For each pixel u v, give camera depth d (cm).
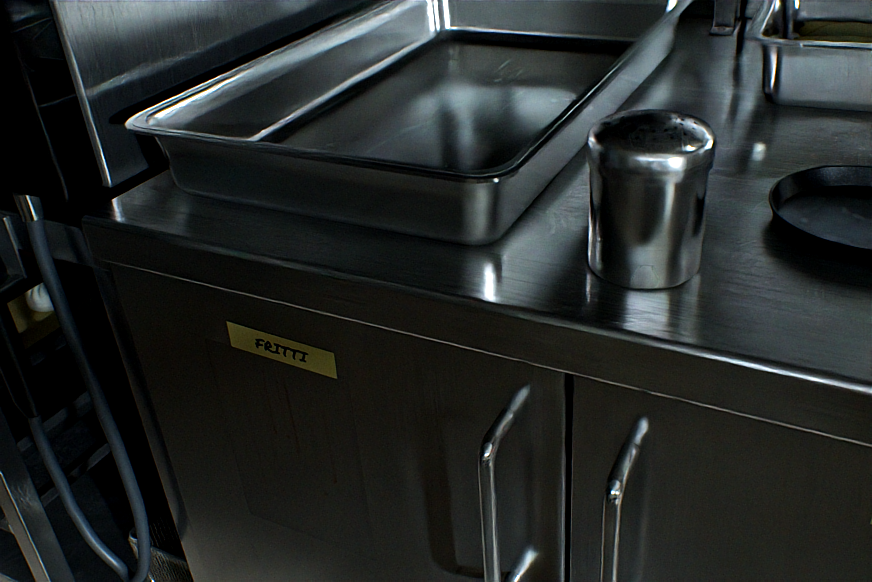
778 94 74.4
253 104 75.1
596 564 59.8
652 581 58.0
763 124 72.4
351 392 62.9
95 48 65.7
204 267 61.5
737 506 51.3
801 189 60.3
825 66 71.3
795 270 51.8
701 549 54.4
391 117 79.9
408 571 71.0
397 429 62.6
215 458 76.4
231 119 72.9
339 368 62.2
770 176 63.5
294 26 86.8
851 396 42.7
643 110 50.3
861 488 46.7
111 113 68.2
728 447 49.5
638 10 92.1
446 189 53.8
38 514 111.6
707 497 52.1
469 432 59.1
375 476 66.7
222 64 78.5
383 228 58.9
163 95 72.8
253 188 62.3
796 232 53.6
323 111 82.4
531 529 61.1
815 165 64.6
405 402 60.7
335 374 62.7
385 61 92.7
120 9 67.1
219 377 69.9
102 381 121.7
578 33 96.2
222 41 77.9
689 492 52.5
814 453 47.0
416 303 53.5
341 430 65.8
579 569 60.9
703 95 79.6
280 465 72.1
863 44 68.3
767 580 53.1
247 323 64.6
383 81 89.6
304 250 58.3
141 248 63.8
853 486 46.8
